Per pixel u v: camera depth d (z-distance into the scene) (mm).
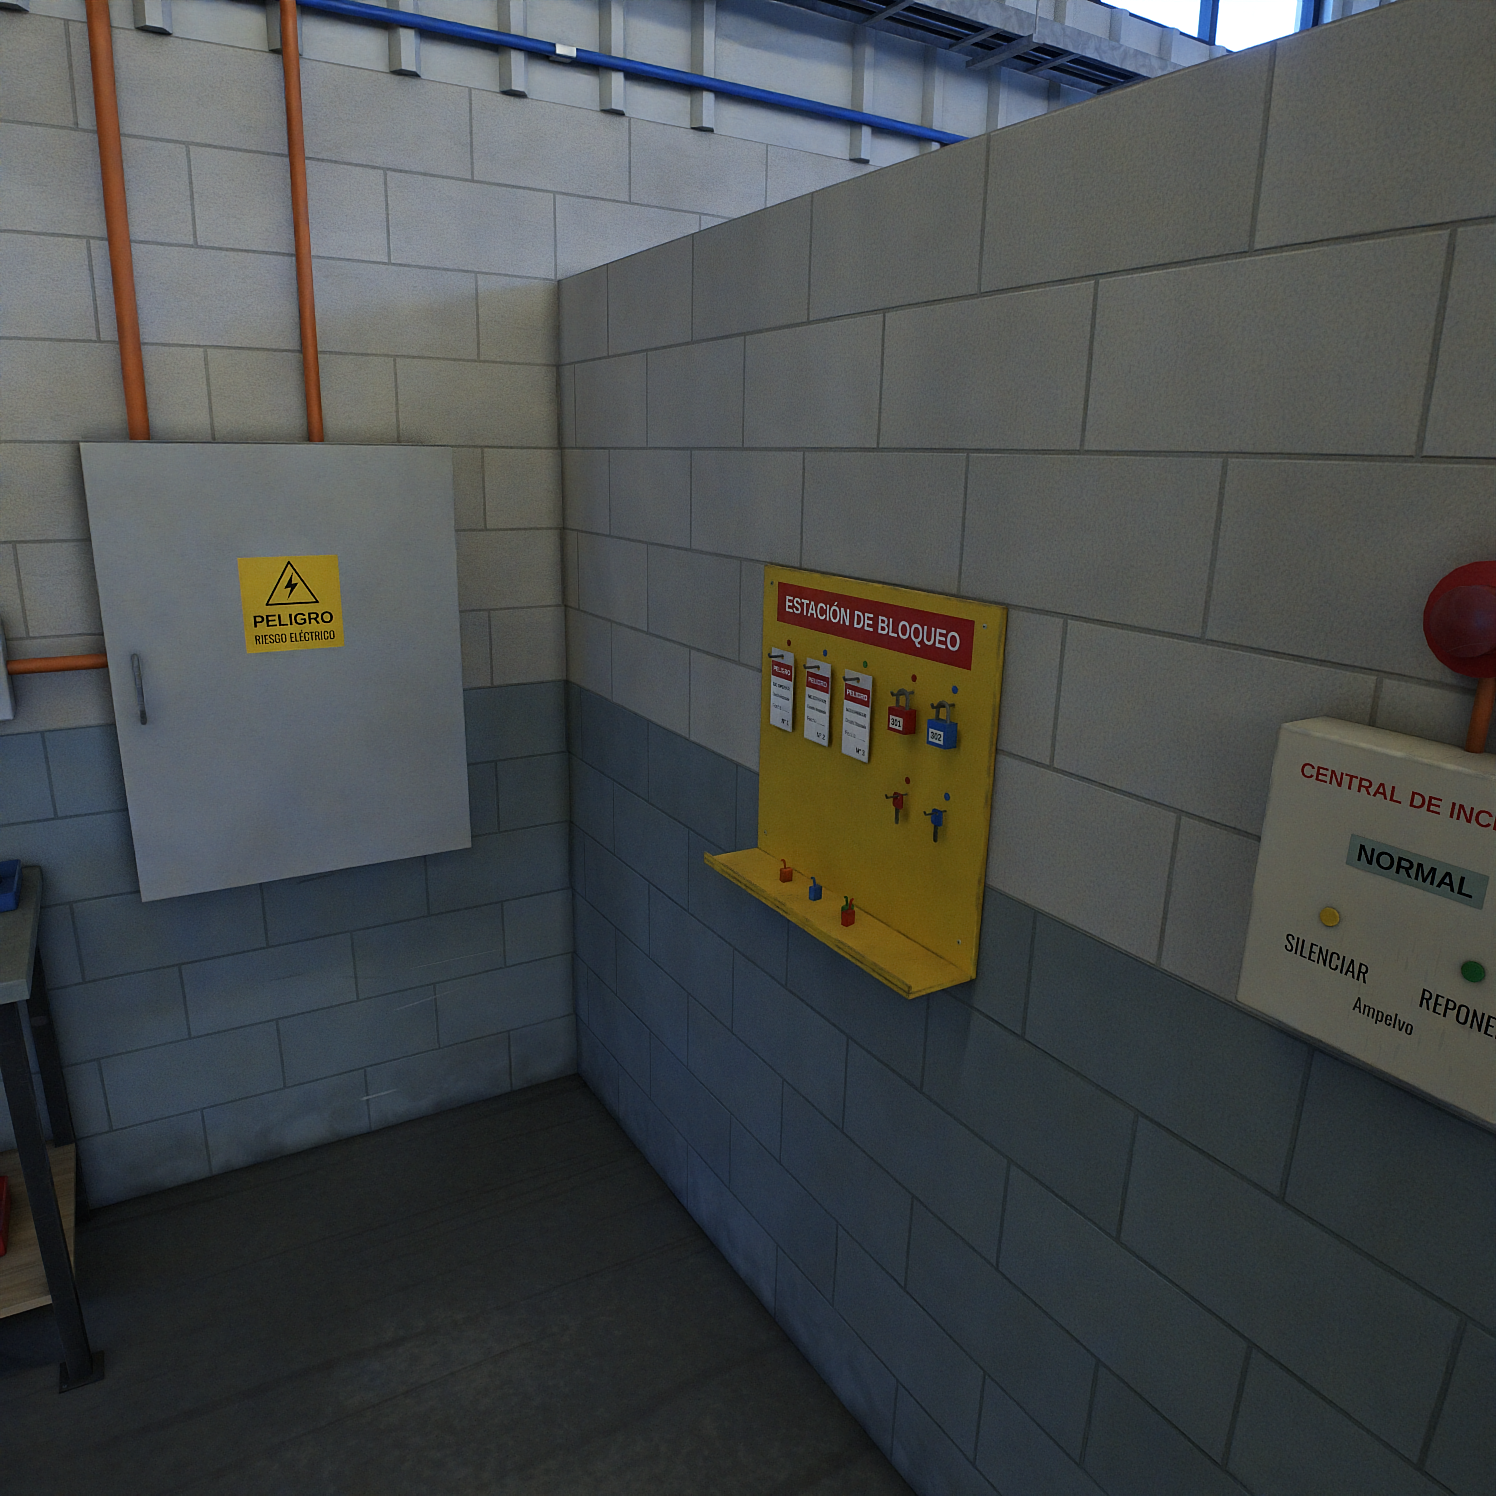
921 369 1493
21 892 2130
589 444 2511
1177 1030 1251
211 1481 1835
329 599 2265
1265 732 1107
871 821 1709
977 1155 1598
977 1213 1615
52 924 2316
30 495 2107
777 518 1857
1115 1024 1333
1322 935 994
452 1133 2846
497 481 2602
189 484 2073
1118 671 1264
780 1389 2071
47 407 2086
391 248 2348
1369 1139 1058
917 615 1549
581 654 2712
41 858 2274
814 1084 1984
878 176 1518
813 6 2617
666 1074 2576
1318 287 998
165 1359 2089
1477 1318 980
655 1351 2156
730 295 1899
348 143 2251
